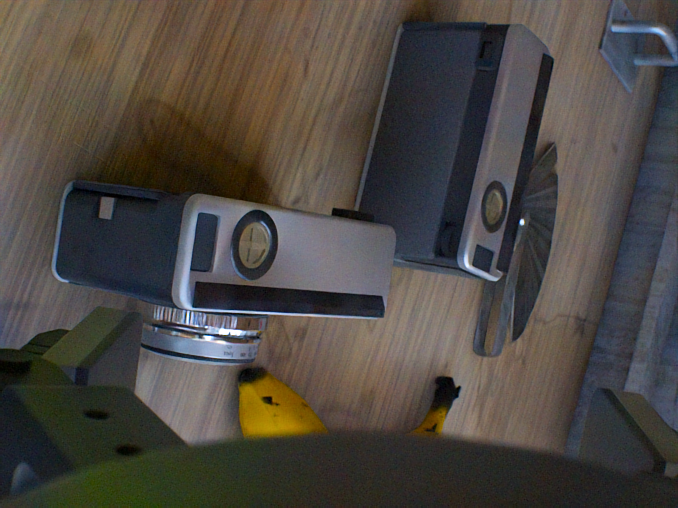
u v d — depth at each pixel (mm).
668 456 139
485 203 475
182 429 437
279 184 466
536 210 648
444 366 592
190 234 337
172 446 98
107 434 98
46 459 96
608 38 700
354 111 501
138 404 108
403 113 505
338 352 514
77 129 377
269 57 450
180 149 417
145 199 354
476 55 484
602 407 166
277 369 480
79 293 387
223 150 436
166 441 99
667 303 711
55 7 362
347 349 520
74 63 372
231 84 435
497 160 479
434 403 576
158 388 424
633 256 753
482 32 491
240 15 433
